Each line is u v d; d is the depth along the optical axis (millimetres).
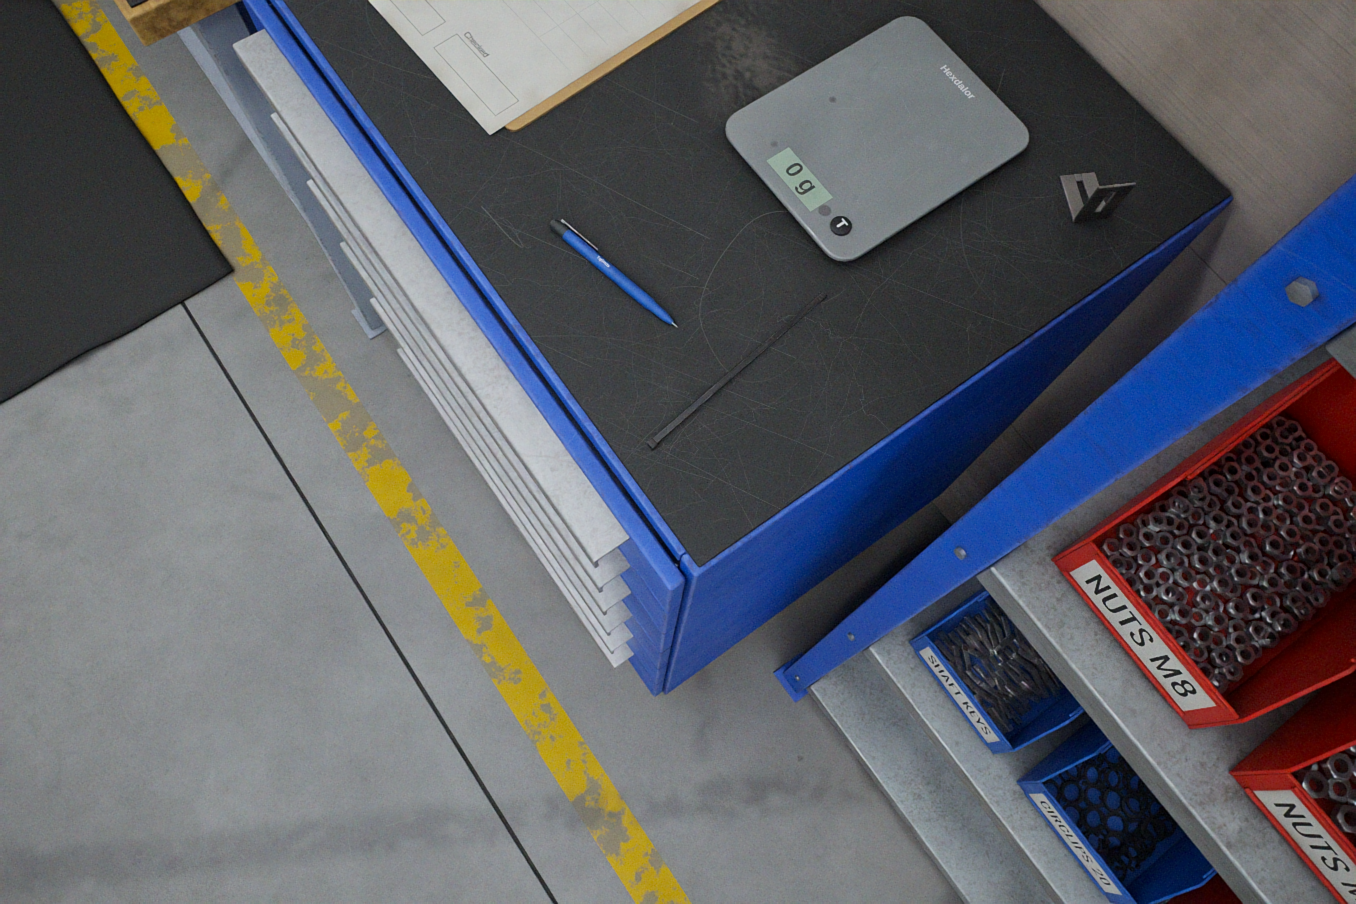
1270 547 730
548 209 829
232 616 1648
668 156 850
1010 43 902
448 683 1623
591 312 798
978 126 848
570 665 1639
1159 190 854
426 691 1622
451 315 833
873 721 1507
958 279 819
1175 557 726
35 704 1592
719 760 1596
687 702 1625
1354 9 694
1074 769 1086
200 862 1523
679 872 1539
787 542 904
